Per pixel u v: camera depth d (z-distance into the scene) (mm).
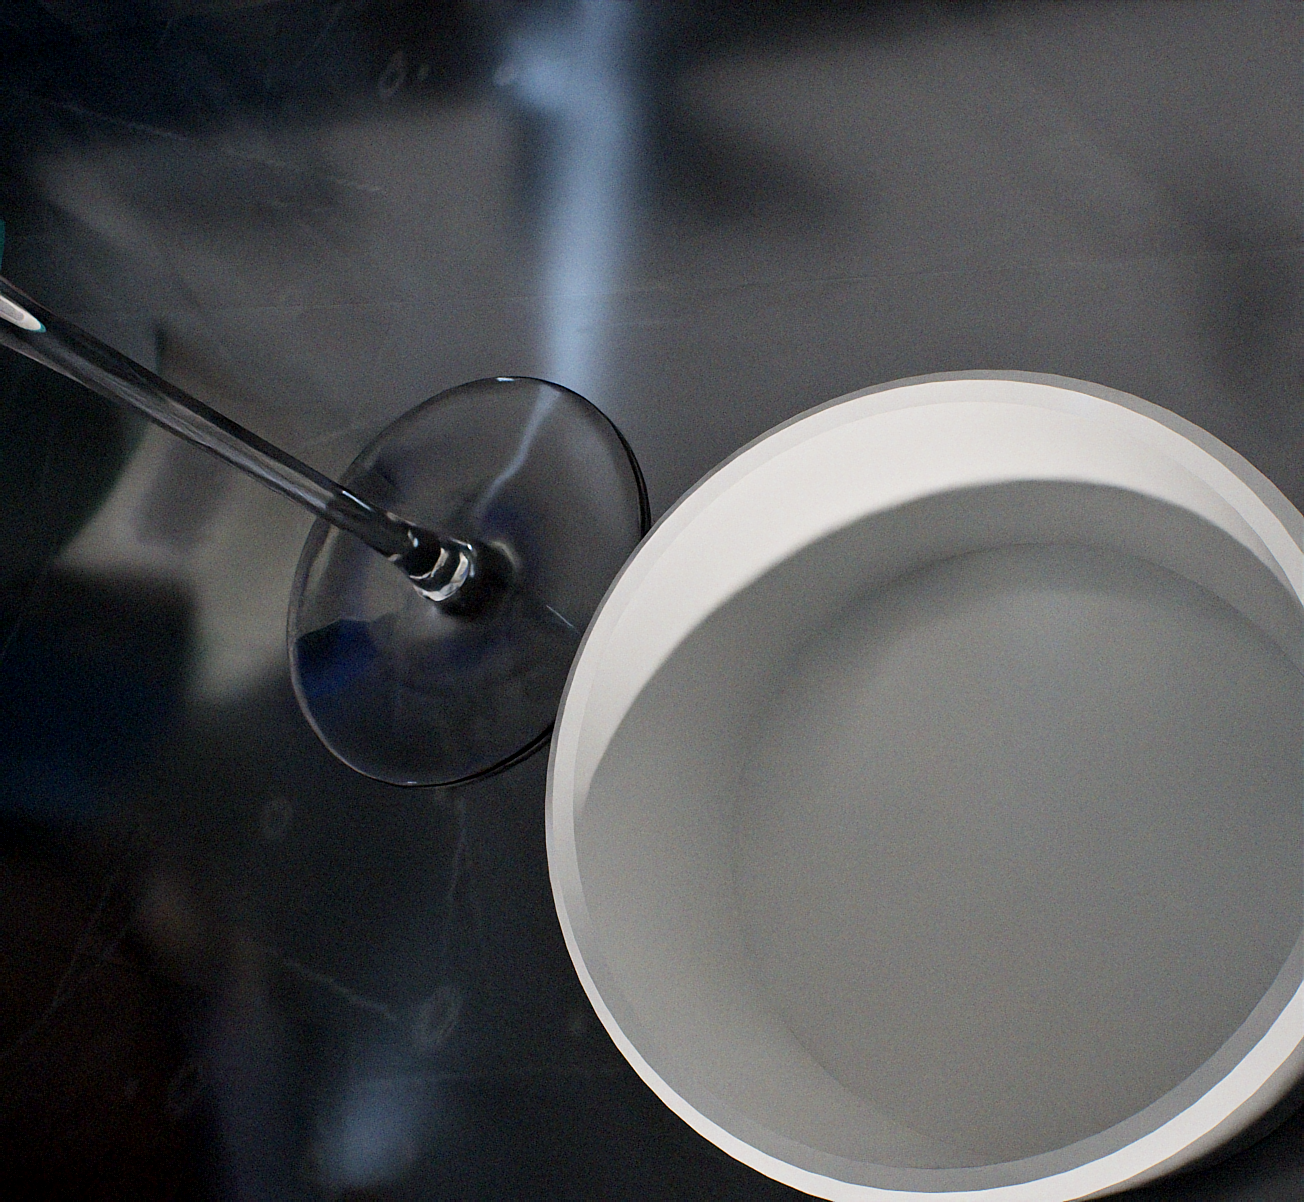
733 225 247
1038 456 169
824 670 203
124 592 298
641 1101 203
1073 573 190
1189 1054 165
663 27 271
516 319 267
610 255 260
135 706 284
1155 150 211
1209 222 203
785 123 248
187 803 268
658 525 176
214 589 284
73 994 266
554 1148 207
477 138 288
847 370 225
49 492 322
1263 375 192
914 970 183
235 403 300
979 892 182
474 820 234
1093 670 184
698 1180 195
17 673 306
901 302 224
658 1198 197
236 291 312
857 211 235
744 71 257
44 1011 268
